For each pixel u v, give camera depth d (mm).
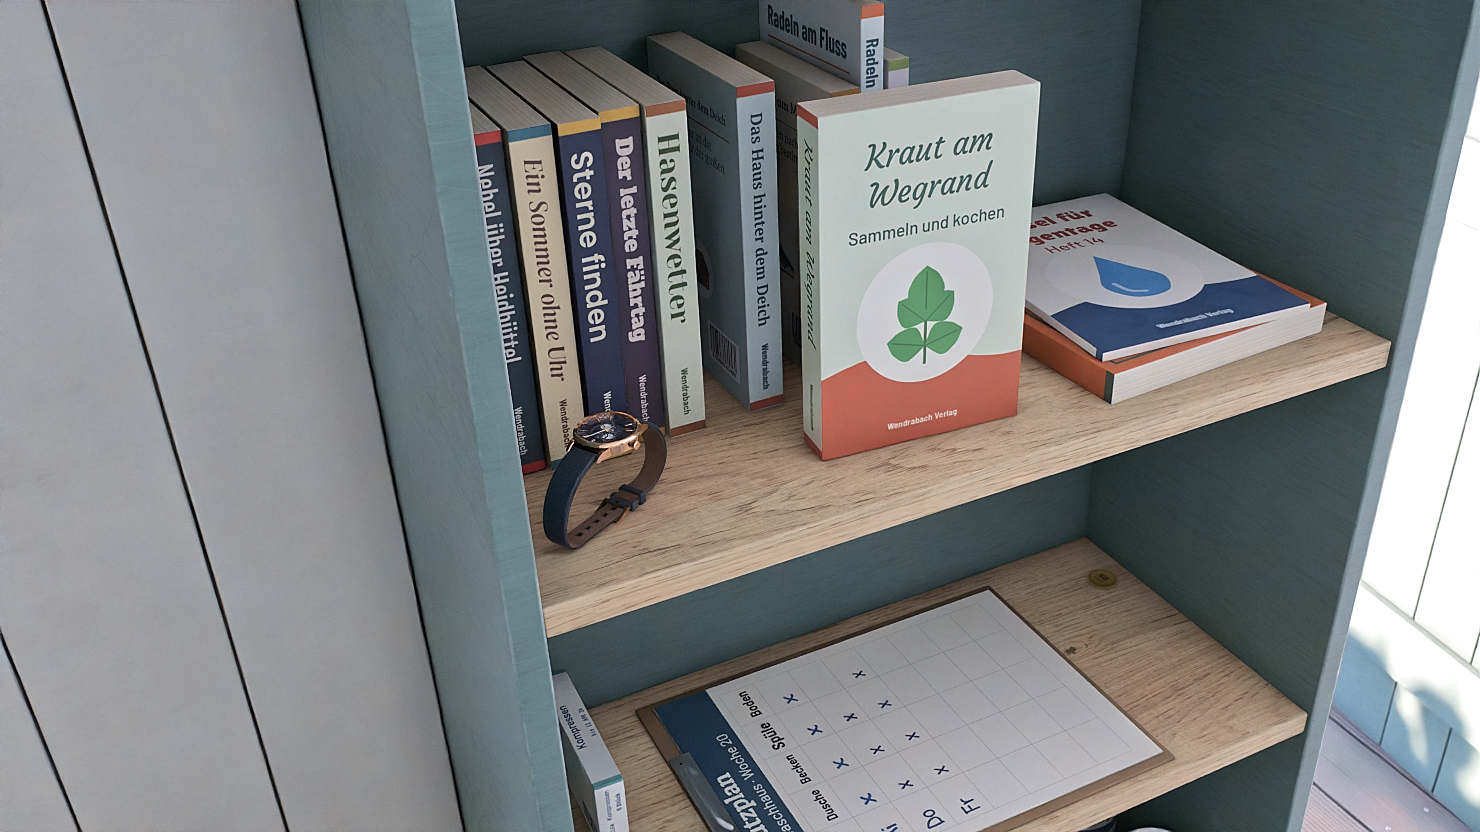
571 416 722
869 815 903
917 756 948
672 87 760
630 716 1001
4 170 690
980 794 915
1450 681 2190
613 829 881
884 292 693
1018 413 767
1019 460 726
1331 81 817
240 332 781
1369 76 791
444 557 749
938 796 915
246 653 876
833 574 1061
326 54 674
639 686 1023
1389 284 816
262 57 720
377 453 854
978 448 736
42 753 844
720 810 909
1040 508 1134
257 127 735
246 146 737
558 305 689
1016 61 922
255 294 775
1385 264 815
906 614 1087
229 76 717
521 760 682
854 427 727
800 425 765
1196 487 1025
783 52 773
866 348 705
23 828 861
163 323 759
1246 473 971
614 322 704
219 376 787
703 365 829
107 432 772
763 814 907
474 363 553
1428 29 748
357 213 716
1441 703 2219
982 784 923
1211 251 887
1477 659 2149
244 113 729
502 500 588
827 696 1005
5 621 795
